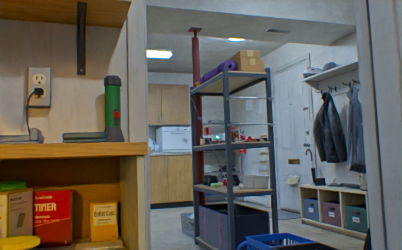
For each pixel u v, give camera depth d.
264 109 6.089
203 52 5.767
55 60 1.078
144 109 1.134
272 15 3.614
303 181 5.062
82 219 1.047
